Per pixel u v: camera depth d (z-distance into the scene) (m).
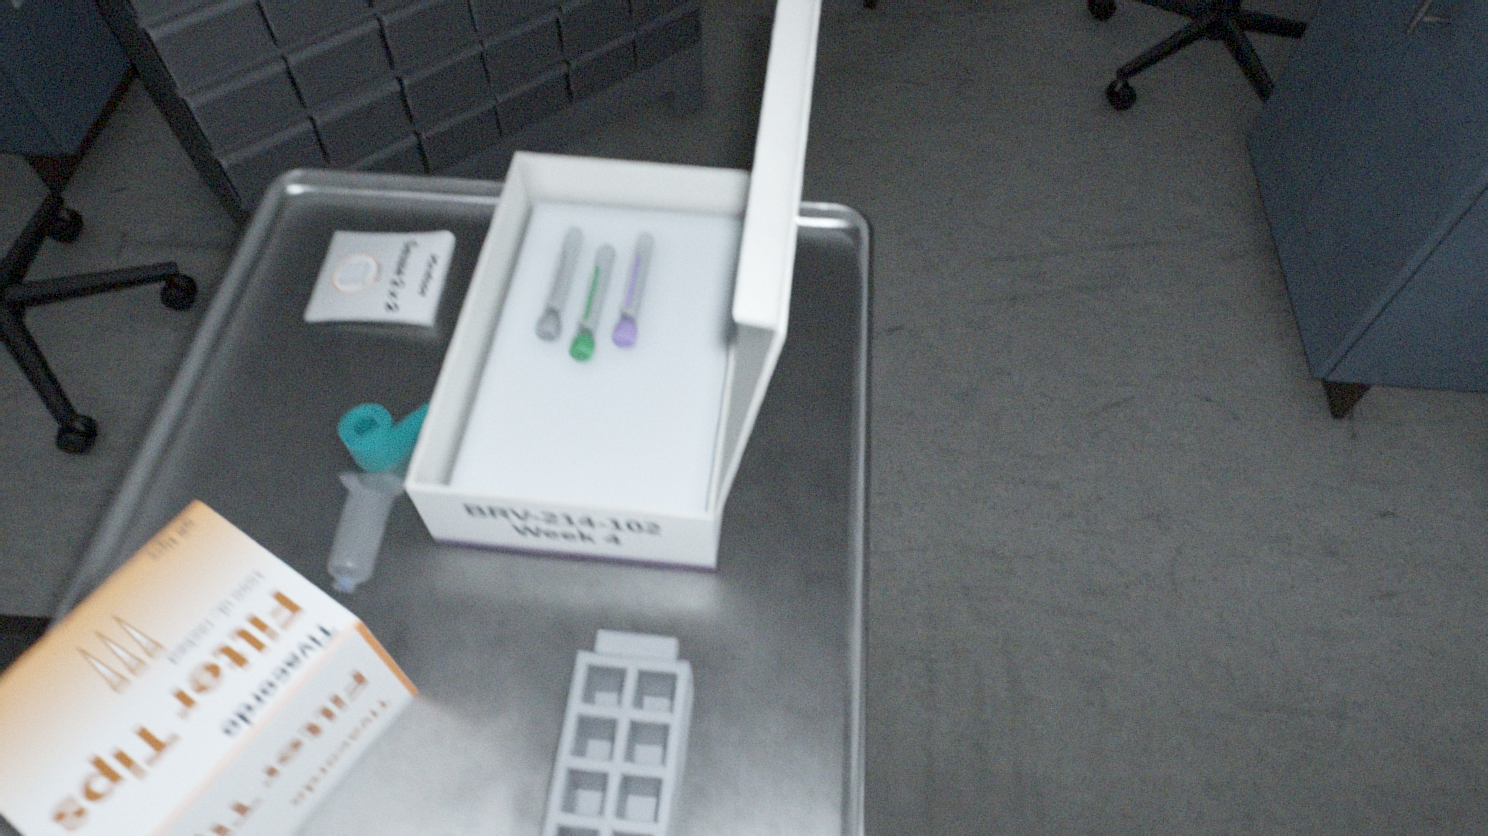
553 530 0.508
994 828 1.276
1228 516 1.526
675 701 0.445
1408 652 1.411
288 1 1.349
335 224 0.662
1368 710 1.365
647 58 1.846
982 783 1.306
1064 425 1.613
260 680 0.400
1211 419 1.623
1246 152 1.969
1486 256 1.302
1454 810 1.294
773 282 0.371
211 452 0.565
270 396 0.586
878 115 2.017
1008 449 1.587
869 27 2.172
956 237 1.836
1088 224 1.858
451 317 0.620
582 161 0.612
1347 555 1.492
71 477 1.540
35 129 1.735
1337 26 1.546
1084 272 1.793
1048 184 1.914
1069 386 1.655
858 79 2.077
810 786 0.469
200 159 1.648
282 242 0.652
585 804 0.460
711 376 0.566
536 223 0.630
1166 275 1.791
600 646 0.459
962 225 1.853
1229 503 1.538
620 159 1.938
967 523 1.514
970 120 2.011
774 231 0.385
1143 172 1.935
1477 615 1.442
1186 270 1.798
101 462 1.555
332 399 0.585
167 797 0.375
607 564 0.530
